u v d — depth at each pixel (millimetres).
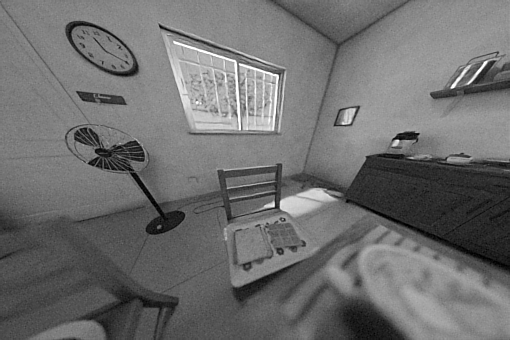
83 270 265
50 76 656
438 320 170
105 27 665
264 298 197
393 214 1045
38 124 758
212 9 816
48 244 224
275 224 637
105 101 785
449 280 216
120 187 1131
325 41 1305
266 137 1564
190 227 1039
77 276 678
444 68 878
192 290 619
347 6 977
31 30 579
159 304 453
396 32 1023
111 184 1091
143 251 824
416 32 941
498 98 750
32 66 658
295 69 1300
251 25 951
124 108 847
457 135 898
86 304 567
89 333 286
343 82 1445
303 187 1837
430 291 203
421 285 211
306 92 1515
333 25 1147
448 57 855
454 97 872
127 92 817
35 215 952
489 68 697
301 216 1183
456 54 829
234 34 930
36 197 908
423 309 180
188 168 1276
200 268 720
